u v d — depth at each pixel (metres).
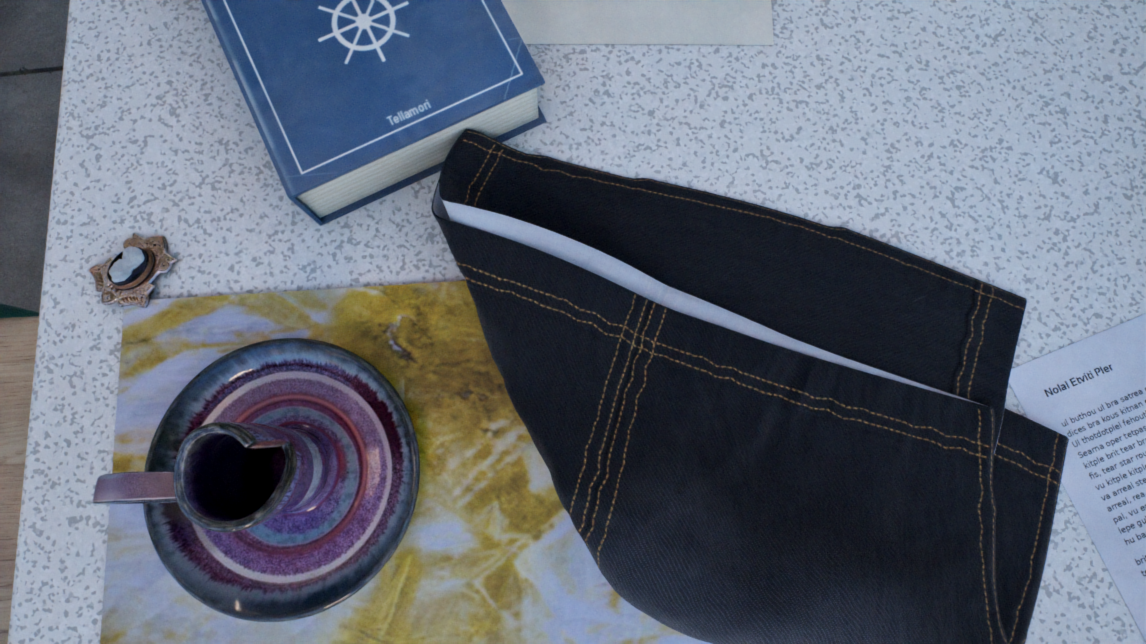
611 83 0.308
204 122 0.304
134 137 0.303
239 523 0.211
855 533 0.255
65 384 0.280
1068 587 0.263
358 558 0.257
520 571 0.263
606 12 0.314
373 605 0.260
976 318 0.281
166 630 0.259
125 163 0.300
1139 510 0.269
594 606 0.260
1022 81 0.307
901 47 0.311
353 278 0.289
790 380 0.272
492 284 0.261
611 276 0.276
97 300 0.287
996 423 0.271
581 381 0.262
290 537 0.260
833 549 0.250
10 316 0.634
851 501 0.260
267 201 0.296
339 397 0.271
